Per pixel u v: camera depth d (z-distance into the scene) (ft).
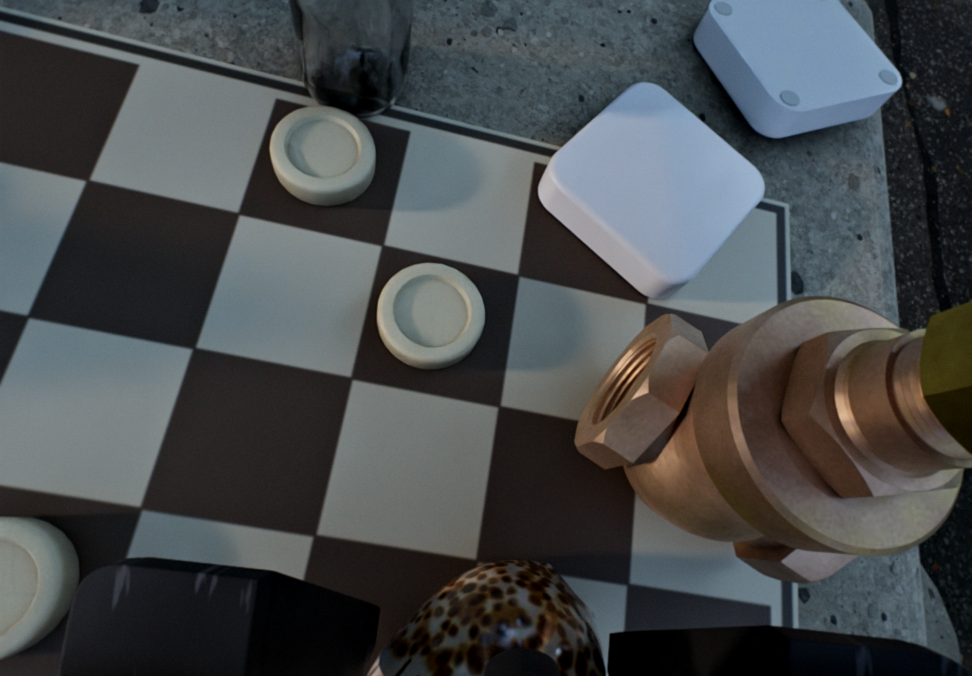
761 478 0.378
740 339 0.411
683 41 0.823
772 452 0.382
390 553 0.554
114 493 0.527
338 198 0.635
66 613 0.491
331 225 0.642
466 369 0.621
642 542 0.600
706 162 0.686
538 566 0.547
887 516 0.383
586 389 0.639
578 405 0.632
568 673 0.440
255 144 0.655
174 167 0.629
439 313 0.602
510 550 0.574
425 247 0.655
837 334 0.380
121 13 0.675
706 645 0.351
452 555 0.563
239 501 0.543
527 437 0.611
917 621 0.636
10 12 0.649
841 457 0.358
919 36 4.673
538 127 0.734
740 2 0.789
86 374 0.552
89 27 0.662
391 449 0.582
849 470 0.358
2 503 0.509
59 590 0.471
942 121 4.427
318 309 0.611
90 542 0.512
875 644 0.283
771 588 0.610
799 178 0.786
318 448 0.570
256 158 0.650
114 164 0.618
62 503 0.517
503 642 0.440
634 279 0.674
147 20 0.678
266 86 0.679
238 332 0.589
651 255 0.640
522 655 0.225
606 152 0.666
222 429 0.559
